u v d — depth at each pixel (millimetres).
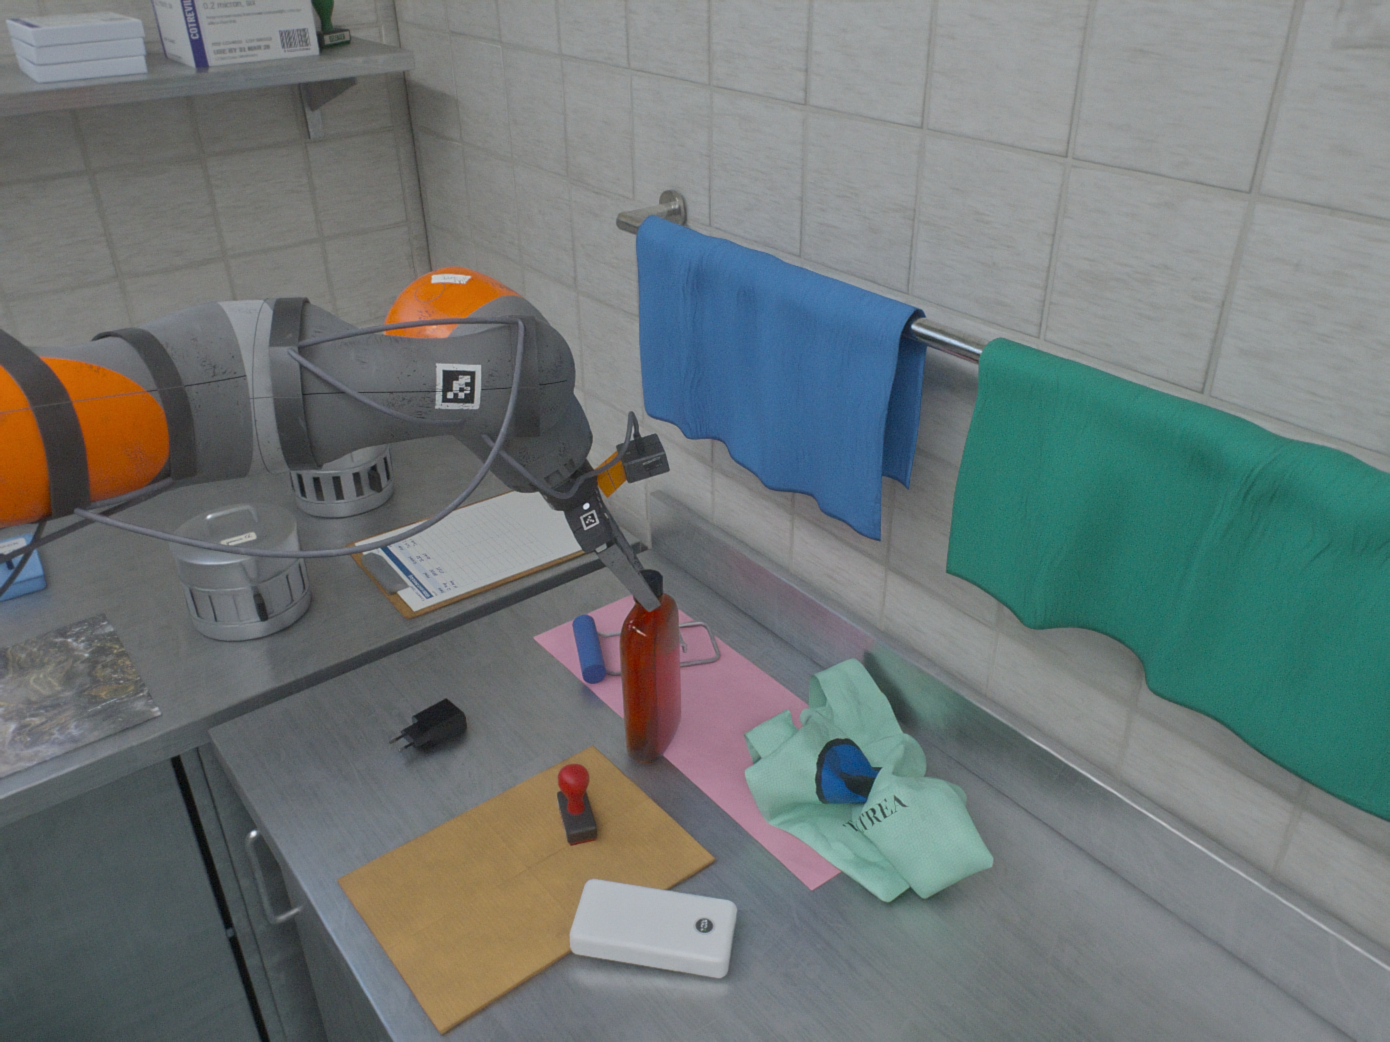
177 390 787
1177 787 1017
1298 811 928
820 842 1103
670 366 1283
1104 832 1076
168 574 1571
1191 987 974
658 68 1281
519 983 985
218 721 1323
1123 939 1017
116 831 1330
